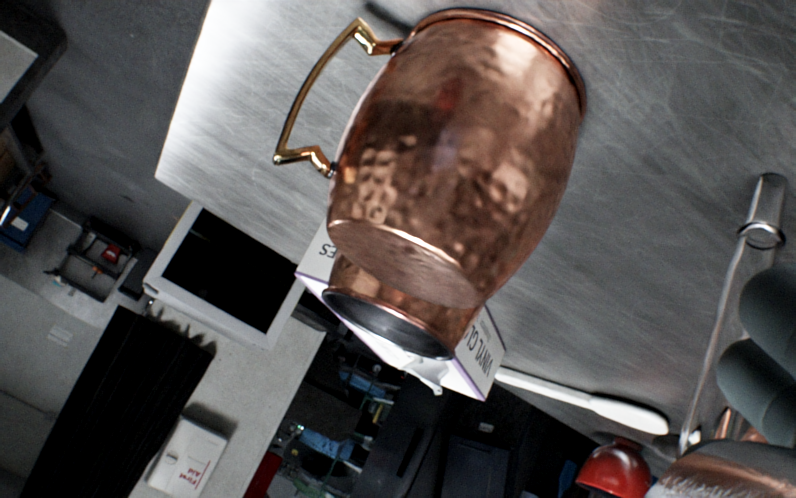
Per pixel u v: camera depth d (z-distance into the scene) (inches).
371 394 298.73
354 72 12.02
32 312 275.94
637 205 11.67
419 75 8.41
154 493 101.45
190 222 78.07
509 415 156.58
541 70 8.59
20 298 274.30
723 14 7.05
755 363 4.38
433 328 12.33
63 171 216.54
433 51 8.61
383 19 10.16
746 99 8.05
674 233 11.92
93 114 137.81
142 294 299.27
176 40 87.34
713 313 14.16
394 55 9.37
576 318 18.62
